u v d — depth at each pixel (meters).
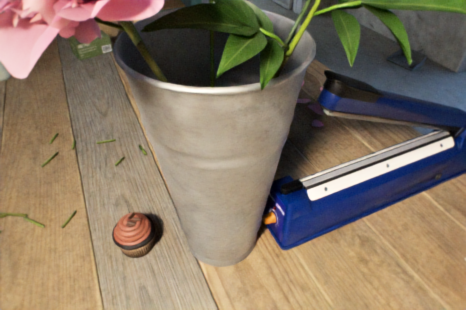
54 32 0.172
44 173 0.653
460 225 0.572
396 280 0.494
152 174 0.654
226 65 0.196
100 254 0.522
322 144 0.727
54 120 0.784
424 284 0.491
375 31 3.536
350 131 0.766
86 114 0.803
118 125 0.771
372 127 0.774
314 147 0.719
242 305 0.465
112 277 0.494
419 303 0.469
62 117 0.793
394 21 0.203
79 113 0.806
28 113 0.804
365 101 0.426
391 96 0.467
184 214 0.431
